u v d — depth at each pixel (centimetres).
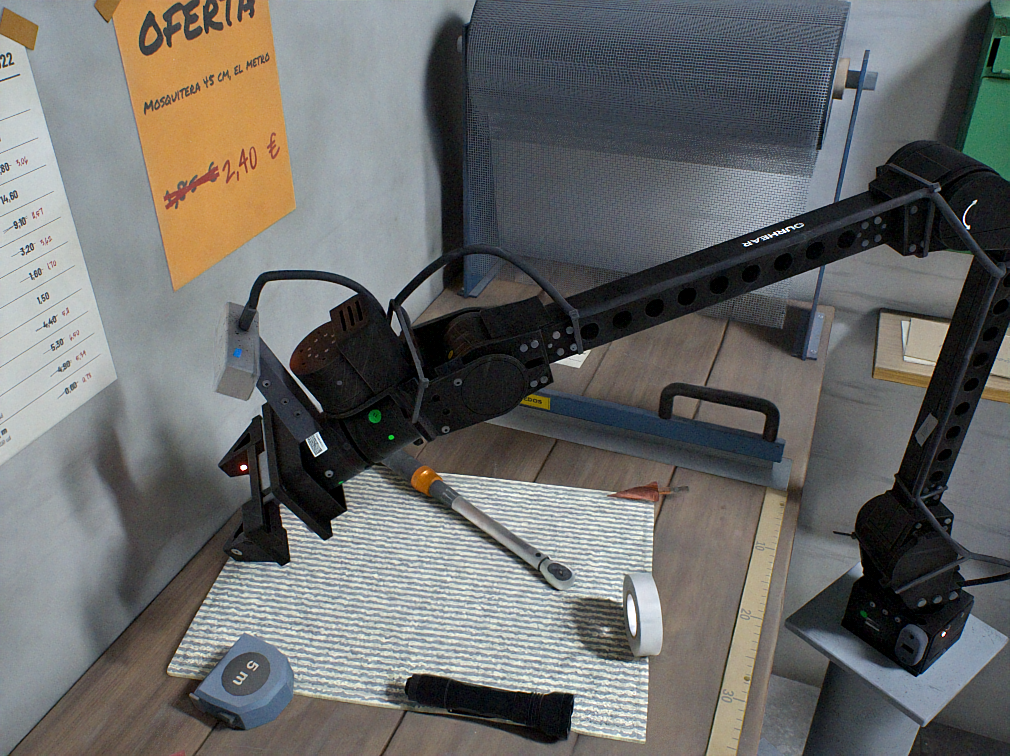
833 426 152.3
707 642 85.4
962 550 90.8
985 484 147.6
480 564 93.4
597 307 68.2
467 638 85.4
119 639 86.2
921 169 71.2
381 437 69.2
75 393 75.6
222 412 95.7
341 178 109.1
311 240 105.5
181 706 80.0
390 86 115.9
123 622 87.4
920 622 98.2
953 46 117.7
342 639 85.4
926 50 119.1
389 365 66.0
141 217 78.9
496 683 81.1
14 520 72.3
